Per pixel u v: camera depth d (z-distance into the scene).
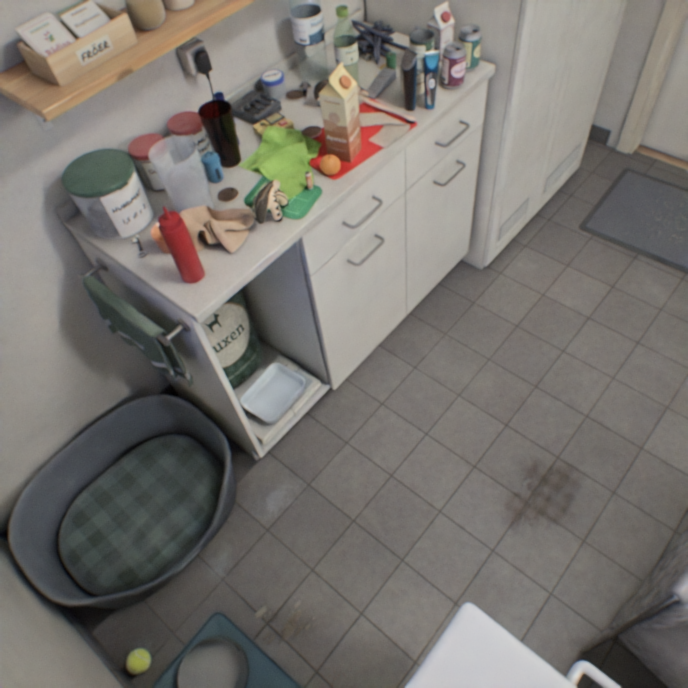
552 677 0.882
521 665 0.895
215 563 1.860
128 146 1.465
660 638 1.256
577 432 2.013
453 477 1.957
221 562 1.861
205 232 1.350
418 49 1.670
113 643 1.750
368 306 1.953
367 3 1.925
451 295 2.406
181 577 1.844
